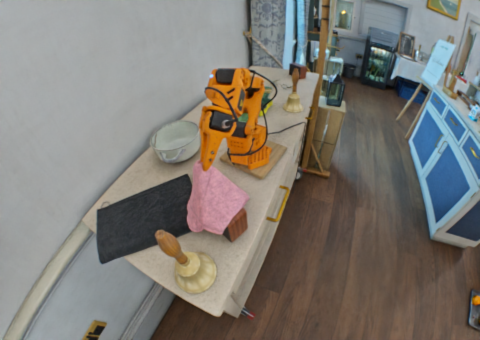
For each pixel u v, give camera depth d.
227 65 0.981
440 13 1.676
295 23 2.097
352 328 0.810
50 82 0.287
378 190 1.467
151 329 0.849
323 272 1.080
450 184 0.919
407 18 2.152
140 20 0.439
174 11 0.534
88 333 0.469
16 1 0.127
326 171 1.622
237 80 0.285
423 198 1.339
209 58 0.820
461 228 0.823
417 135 1.555
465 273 0.790
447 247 0.983
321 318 0.888
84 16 0.289
